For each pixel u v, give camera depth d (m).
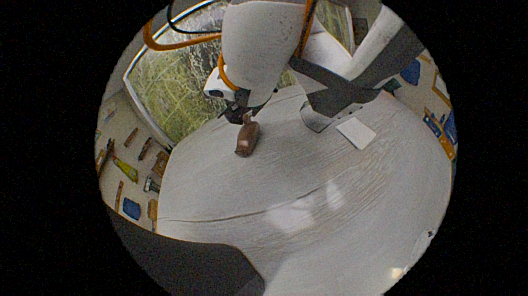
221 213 0.230
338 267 0.088
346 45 0.454
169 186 0.339
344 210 0.174
